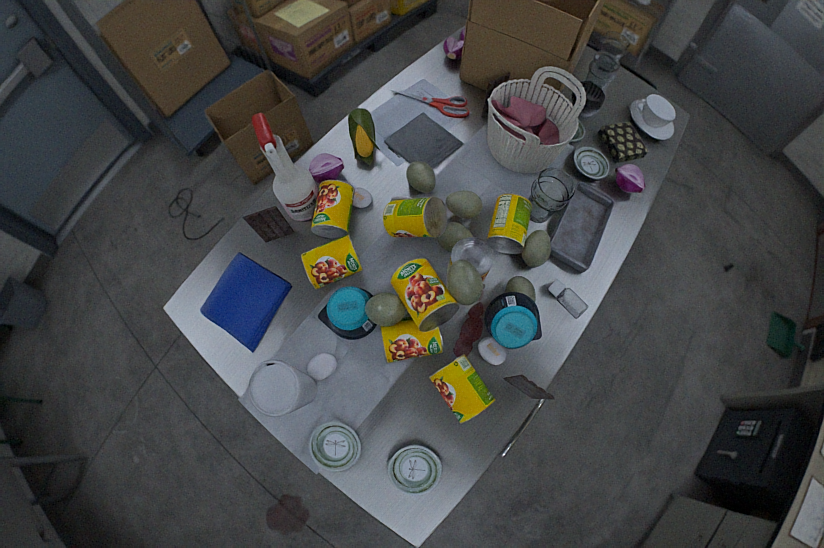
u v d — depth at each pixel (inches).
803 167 71.23
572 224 30.40
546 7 23.10
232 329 27.53
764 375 58.97
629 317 63.76
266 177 73.07
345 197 28.44
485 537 52.33
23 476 46.94
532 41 26.83
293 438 25.28
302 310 28.34
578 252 29.61
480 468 24.70
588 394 59.63
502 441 25.30
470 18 28.45
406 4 79.66
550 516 53.13
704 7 62.82
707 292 65.11
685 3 66.10
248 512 53.14
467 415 23.40
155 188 73.16
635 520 51.83
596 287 28.84
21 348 60.53
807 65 48.43
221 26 67.82
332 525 53.00
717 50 67.46
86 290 65.49
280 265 29.48
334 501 54.38
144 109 65.50
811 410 36.96
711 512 39.64
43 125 51.33
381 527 53.05
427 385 26.63
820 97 50.81
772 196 73.50
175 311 28.24
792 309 63.45
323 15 64.54
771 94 63.36
